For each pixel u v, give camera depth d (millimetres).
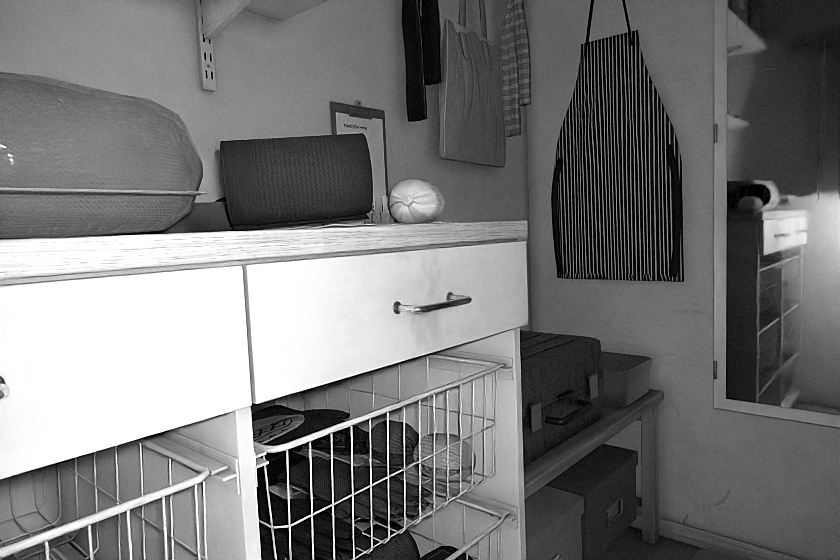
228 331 502
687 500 1704
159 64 1016
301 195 651
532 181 1939
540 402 1204
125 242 437
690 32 1581
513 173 1879
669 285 1680
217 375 495
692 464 1685
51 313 400
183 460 551
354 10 1351
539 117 1900
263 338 528
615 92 1676
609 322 1809
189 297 474
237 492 537
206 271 485
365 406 1116
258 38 1162
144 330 448
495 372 906
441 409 990
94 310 421
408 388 1036
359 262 614
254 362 522
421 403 980
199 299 481
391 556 942
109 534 769
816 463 1484
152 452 651
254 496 547
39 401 396
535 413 1189
